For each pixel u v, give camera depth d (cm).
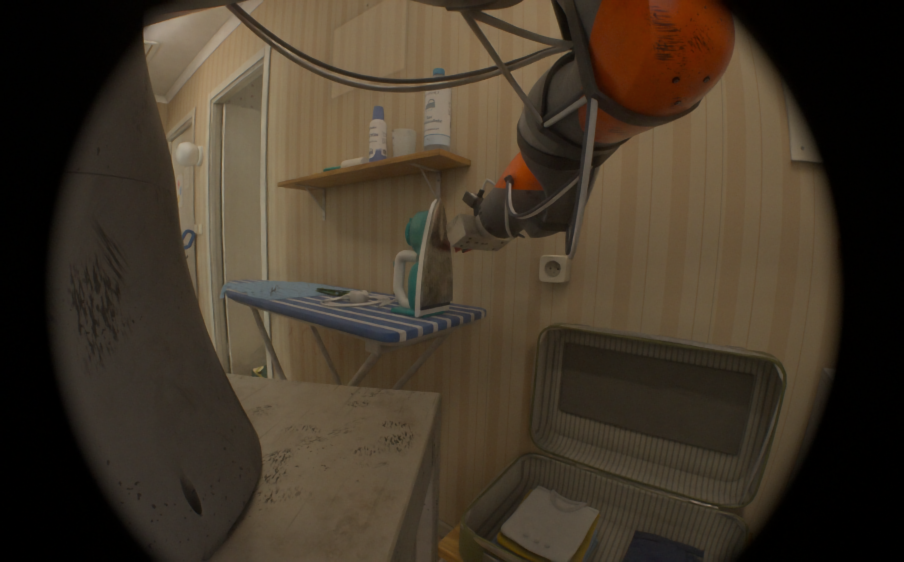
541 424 88.6
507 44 88.8
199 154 233.8
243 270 249.2
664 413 71.9
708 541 59.1
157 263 14.1
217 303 239.9
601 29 24.7
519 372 95.7
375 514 16.1
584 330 76.4
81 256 10.4
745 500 57.3
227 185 233.7
